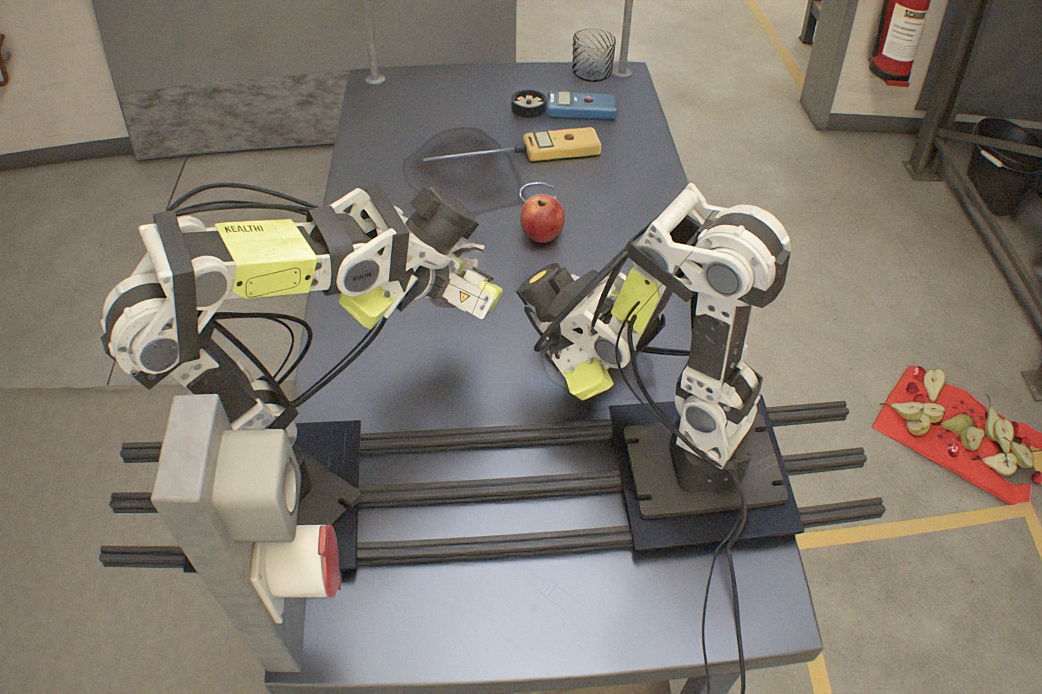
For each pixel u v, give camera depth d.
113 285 2.345
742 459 0.926
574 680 0.850
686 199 0.785
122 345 0.657
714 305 0.785
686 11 3.613
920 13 2.436
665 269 0.777
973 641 1.656
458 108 1.553
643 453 0.998
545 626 0.883
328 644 0.857
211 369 0.737
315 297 1.208
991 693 1.566
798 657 0.873
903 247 2.553
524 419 1.072
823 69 2.857
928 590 1.750
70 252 2.444
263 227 0.733
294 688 0.829
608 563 0.937
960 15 2.377
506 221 1.331
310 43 2.510
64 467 1.887
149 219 2.553
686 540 0.929
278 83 2.603
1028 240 2.620
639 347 0.901
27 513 1.788
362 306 0.801
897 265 2.492
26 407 2.005
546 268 0.975
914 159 2.823
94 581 1.687
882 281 2.439
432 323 1.179
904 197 2.735
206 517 0.584
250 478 0.610
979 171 2.642
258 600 0.698
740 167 2.797
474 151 1.458
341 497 0.944
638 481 0.971
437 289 0.876
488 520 0.971
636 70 1.670
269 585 0.711
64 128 2.674
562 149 1.430
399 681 0.834
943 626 1.686
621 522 0.974
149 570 1.721
